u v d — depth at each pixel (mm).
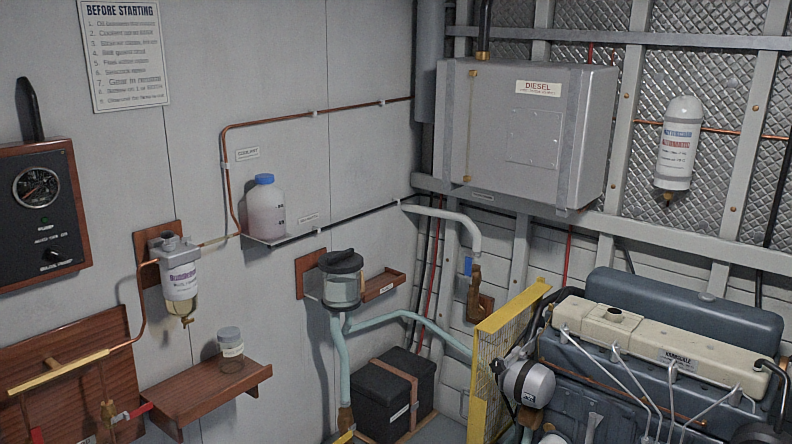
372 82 2218
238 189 1842
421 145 2557
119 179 1535
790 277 1784
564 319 1800
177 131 1634
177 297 1611
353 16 2063
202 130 1695
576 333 1751
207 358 1897
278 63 1854
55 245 1380
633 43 1840
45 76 1344
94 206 1500
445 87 2070
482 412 1791
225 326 1925
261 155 1883
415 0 2306
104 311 1573
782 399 1423
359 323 2407
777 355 1685
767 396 1535
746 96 1734
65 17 1349
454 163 2128
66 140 1357
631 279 1896
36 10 1301
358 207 2318
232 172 1810
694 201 1899
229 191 1778
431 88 2279
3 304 1383
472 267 2397
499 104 1952
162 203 1647
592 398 1734
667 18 1814
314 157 2069
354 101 2164
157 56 1535
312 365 2315
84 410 1588
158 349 1745
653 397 1617
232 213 1798
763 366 1532
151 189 1612
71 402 1554
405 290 2715
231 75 1729
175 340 1785
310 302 2223
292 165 1996
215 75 1688
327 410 2457
